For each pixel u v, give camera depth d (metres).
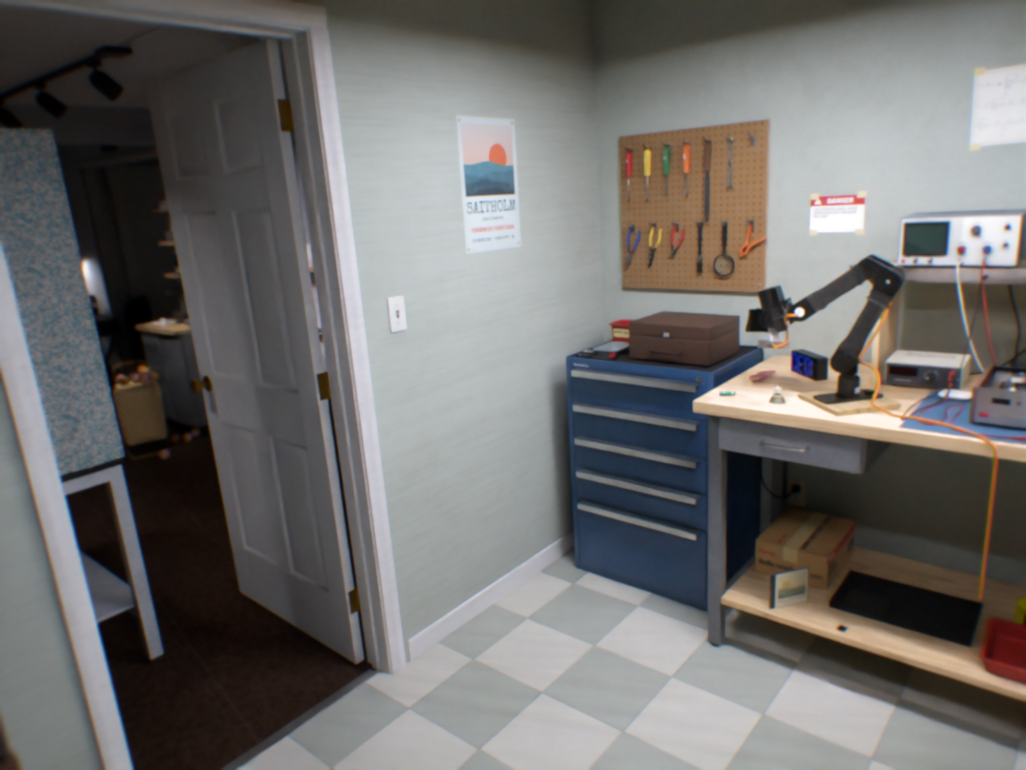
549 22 2.744
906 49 2.291
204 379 2.799
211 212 2.473
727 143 2.701
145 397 4.906
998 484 2.424
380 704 2.363
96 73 3.119
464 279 2.557
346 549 2.460
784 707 2.223
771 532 2.625
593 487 2.946
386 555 2.409
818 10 2.421
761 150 2.628
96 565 2.935
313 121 2.048
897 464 2.615
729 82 2.664
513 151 2.673
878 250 2.483
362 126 2.150
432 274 2.437
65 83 3.683
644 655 2.513
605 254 3.182
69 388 2.317
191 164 2.486
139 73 3.564
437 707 2.330
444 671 2.504
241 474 2.813
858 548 2.720
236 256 2.428
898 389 2.260
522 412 2.901
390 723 2.274
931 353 2.332
